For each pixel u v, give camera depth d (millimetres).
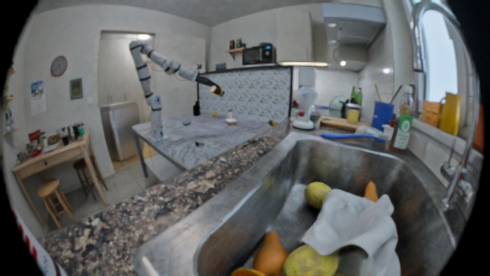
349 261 125
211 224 135
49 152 401
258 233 245
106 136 1677
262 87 1474
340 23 613
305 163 438
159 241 101
